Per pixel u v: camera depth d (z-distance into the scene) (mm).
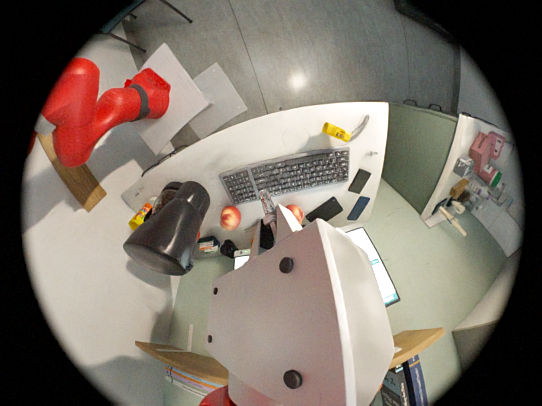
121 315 252
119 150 402
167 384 200
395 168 674
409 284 352
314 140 367
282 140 364
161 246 224
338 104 288
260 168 401
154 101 254
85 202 226
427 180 434
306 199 519
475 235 255
